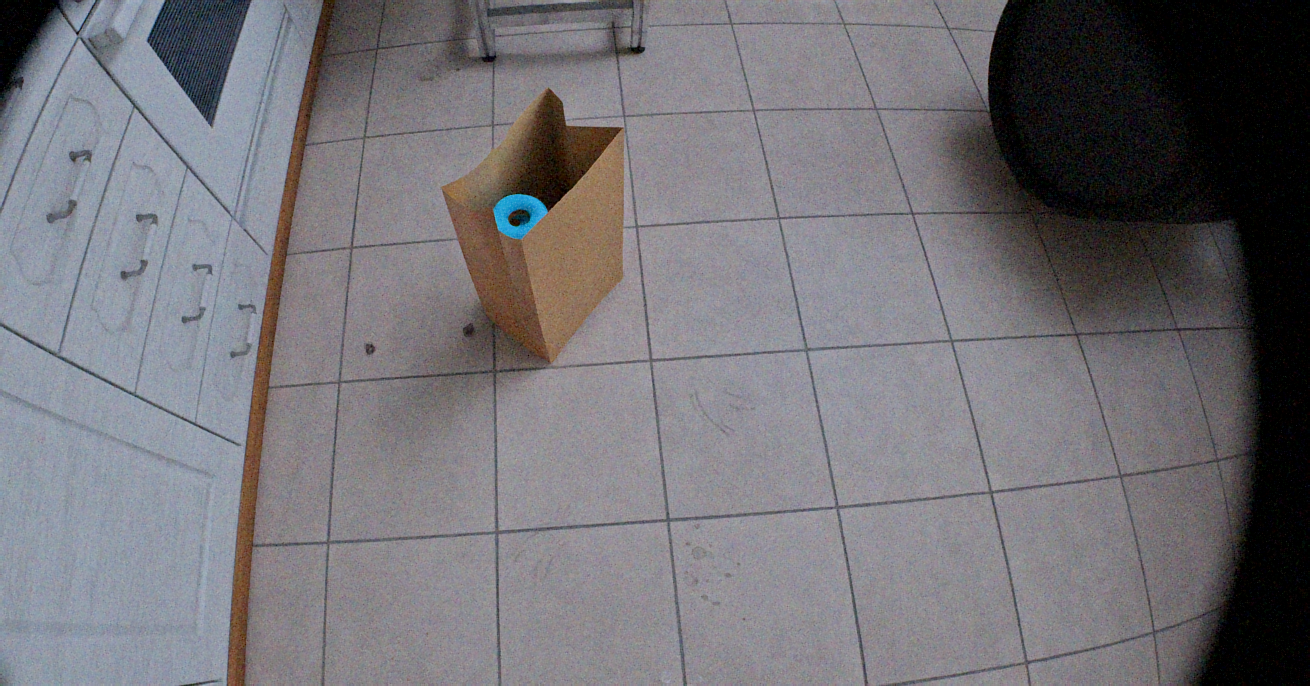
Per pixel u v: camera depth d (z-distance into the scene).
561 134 0.992
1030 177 1.280
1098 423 1.167
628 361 1.233
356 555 1.110
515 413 1.198
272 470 1.166
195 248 0.905
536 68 1.509
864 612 1.059
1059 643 1.026
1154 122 0.934
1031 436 1.162
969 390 1.197
